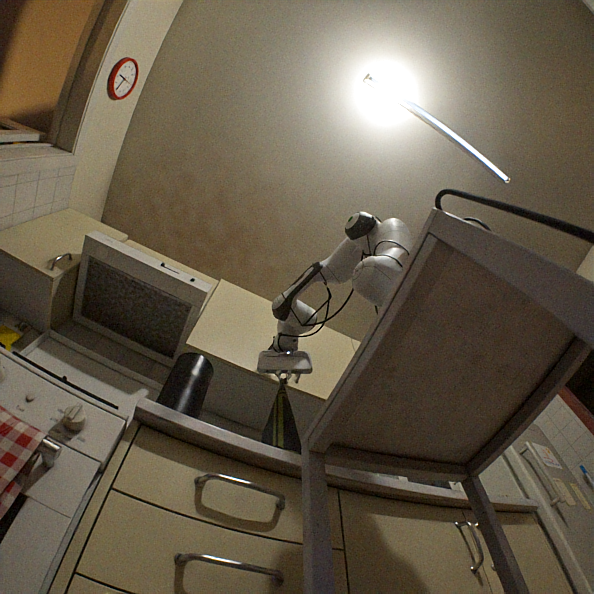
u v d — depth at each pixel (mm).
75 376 1027
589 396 2600
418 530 572
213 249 2099
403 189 1907
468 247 238
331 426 412
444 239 279
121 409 1030
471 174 1840
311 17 1432
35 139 1186
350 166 1851
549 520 715
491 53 1458
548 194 1861
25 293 1038
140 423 515
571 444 1624
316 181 1897
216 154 1816
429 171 1847
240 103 1676
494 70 1509
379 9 1391
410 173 1858
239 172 1870
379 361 361
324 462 427
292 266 2155
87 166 1511
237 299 1612
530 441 1150
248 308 1589
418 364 397
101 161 1629
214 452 549
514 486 917
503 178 1774
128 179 1867
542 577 523
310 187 1914
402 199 1937
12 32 1285
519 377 415
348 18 1429
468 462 512
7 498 245
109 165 1746
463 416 449
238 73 1591
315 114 1709
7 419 294
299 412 1285
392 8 1382
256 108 1692
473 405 438
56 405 419
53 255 1111
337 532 501
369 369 366
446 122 1697
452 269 336
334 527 509
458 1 1316
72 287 1194
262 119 1723
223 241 2074
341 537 494
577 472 1476
